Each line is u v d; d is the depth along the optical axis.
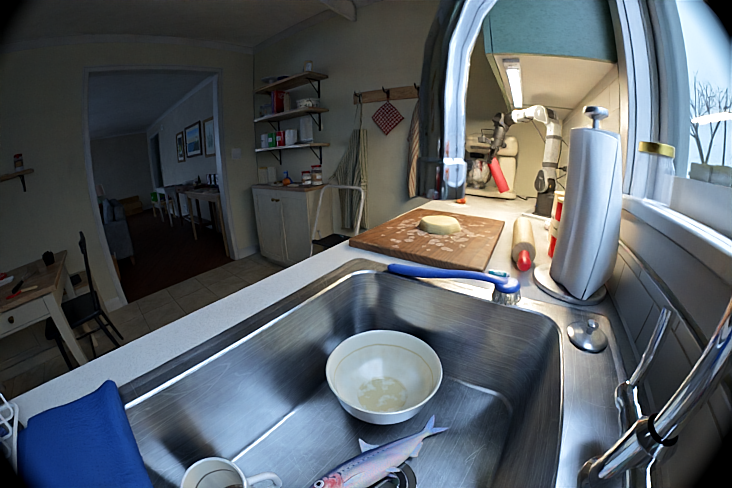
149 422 0.189
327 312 0.446
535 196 1.360
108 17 0.881
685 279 0.139
